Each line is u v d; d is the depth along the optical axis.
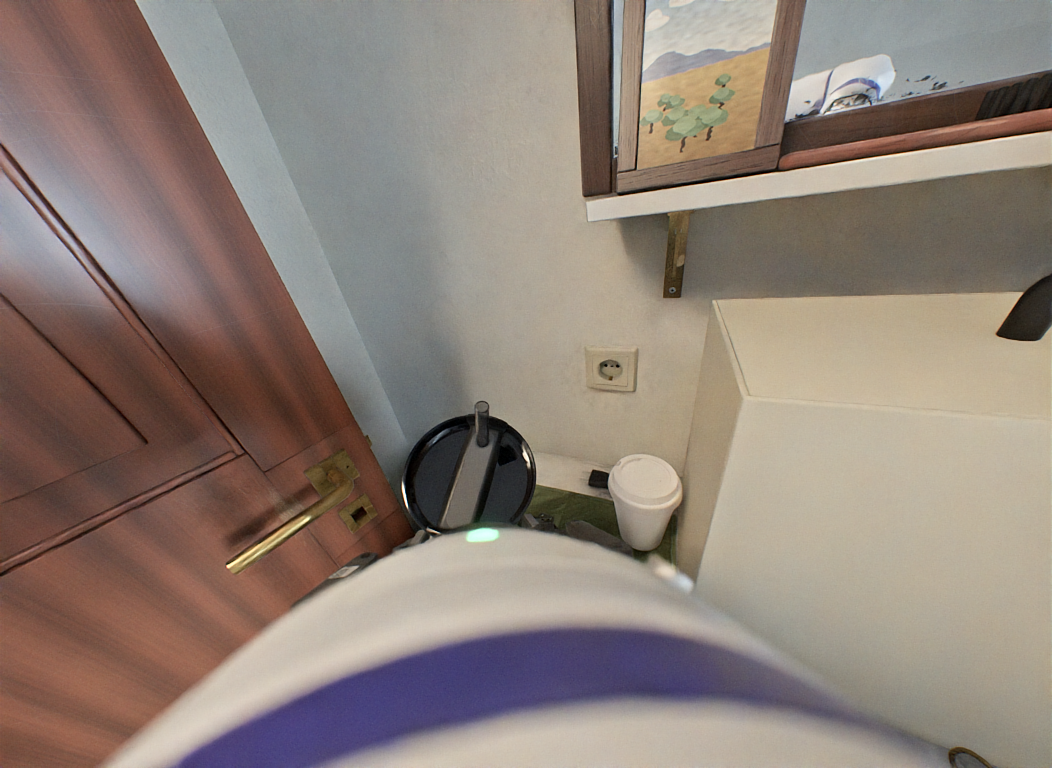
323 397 0.386
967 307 0.234
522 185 0.415
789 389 0.174
